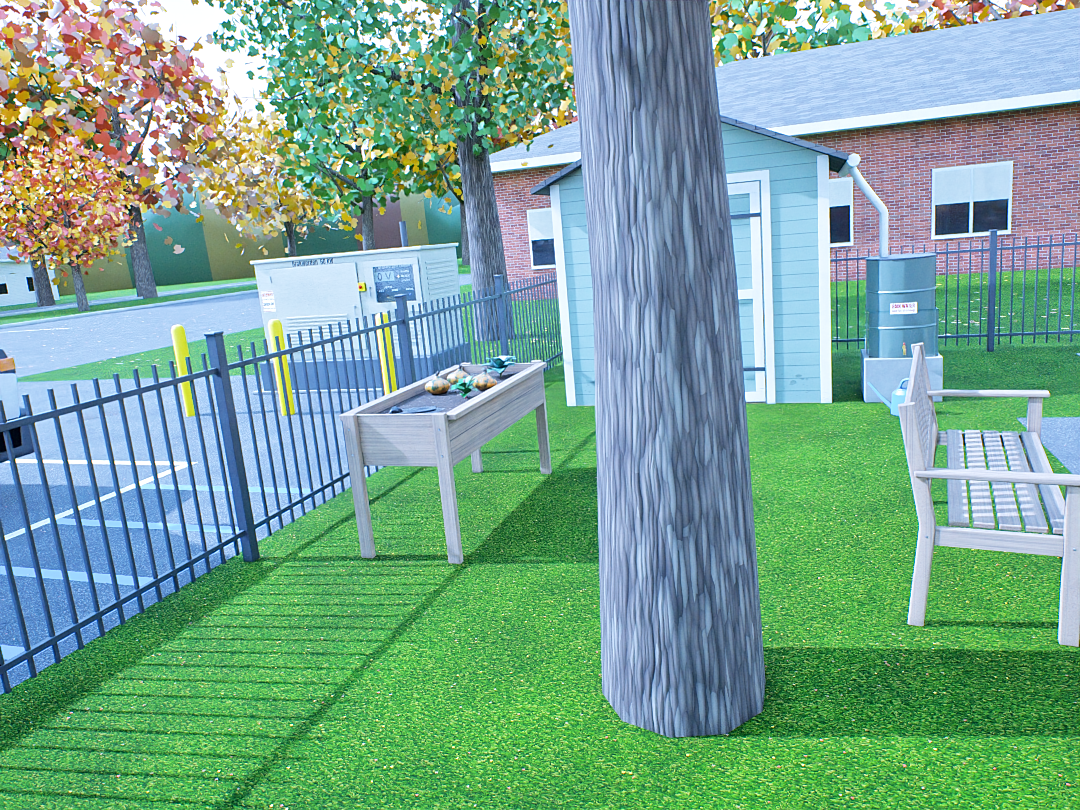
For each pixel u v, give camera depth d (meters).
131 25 44.994
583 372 7.559
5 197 36.485
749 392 7.080
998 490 3.283
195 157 48.042
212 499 4.140
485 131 11.487
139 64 44.787
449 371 5.347
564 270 7.389
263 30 12.329
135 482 3.682
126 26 44.206
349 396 5.382
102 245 38.176
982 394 4.106
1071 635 2.874
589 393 7.585
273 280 9.644
